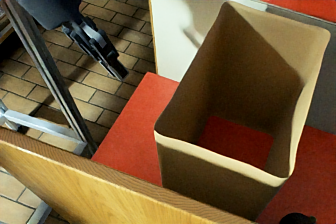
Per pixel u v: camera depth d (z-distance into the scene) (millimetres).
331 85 614
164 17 620
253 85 600
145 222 386
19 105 1456
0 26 1487
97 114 1462
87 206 434
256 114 670
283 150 469
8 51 1594
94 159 657
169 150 375
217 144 694
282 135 565
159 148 381
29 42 779
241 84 609
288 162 377
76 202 438
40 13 379
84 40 426
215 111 721
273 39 496
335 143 717
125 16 1786
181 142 350
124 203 341
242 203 438
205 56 470
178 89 393
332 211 639
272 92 597
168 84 764
